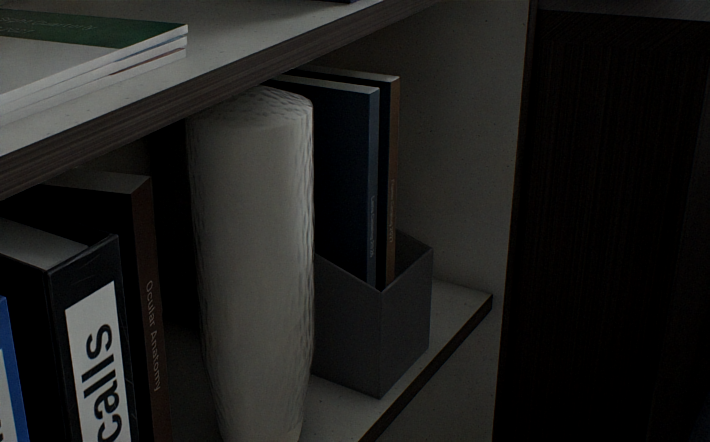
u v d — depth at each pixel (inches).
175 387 32.22
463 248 36.89
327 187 29.95
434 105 35.51
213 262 25.55
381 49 36.17
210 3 25.37
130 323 24.54
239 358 26.38
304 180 24.82
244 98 24.60
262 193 24.18
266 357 26.23
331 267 30.06
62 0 27.43
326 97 28.74
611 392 37.37
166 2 25.96
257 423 27.48
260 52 19.96
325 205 30.26
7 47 19.41
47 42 19.59
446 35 34.18
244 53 19.83
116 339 18.41
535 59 34.65
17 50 19.08
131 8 25.50
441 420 40.67
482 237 36.15
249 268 25.08
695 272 38.72
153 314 24.98
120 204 23.12
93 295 17.57
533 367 39.34
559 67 34.17
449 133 35.51
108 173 24.25
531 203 36.78
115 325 18.29
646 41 31.89
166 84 17.96
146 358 24.84
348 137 28.73
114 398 18.75
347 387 31.47
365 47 36.61
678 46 31.29
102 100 17.24
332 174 29.63
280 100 24.42
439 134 35.81
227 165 24.01
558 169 35.56
